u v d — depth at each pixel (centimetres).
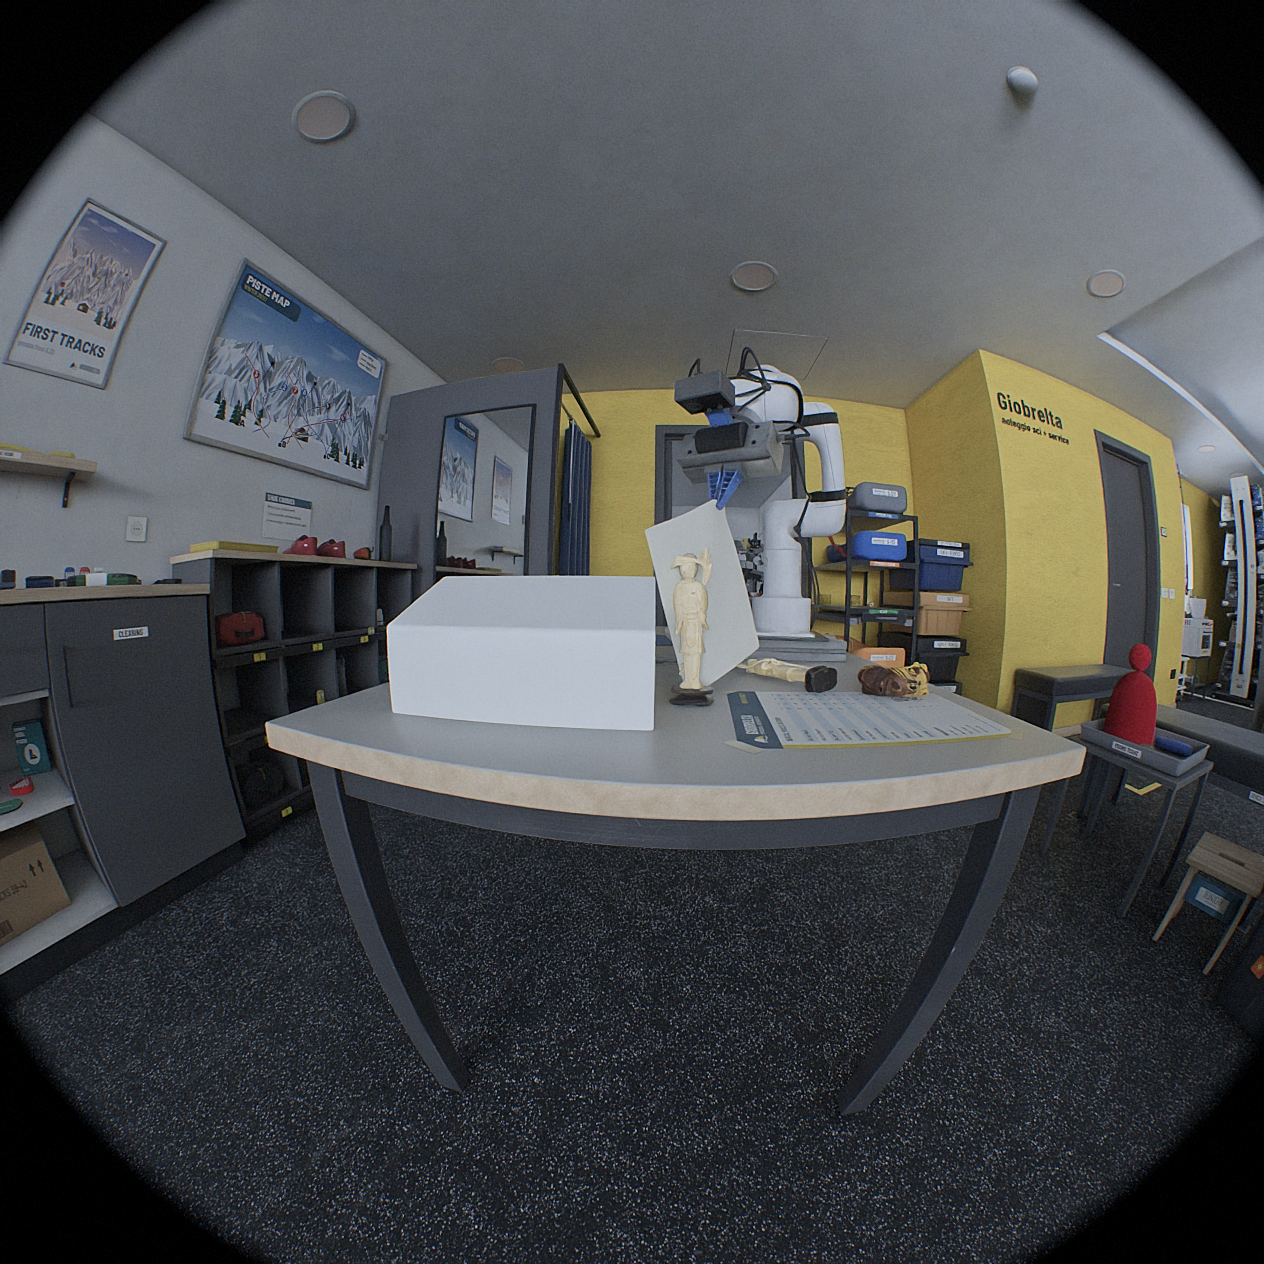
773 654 79.8
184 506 89.5
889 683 48.2
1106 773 85.1
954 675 223.4
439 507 206.2
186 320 65.0
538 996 65.9
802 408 55.5
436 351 222.7
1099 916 50.9
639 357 252.5
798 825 30.1
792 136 73.7
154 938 34.4
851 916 88.3
